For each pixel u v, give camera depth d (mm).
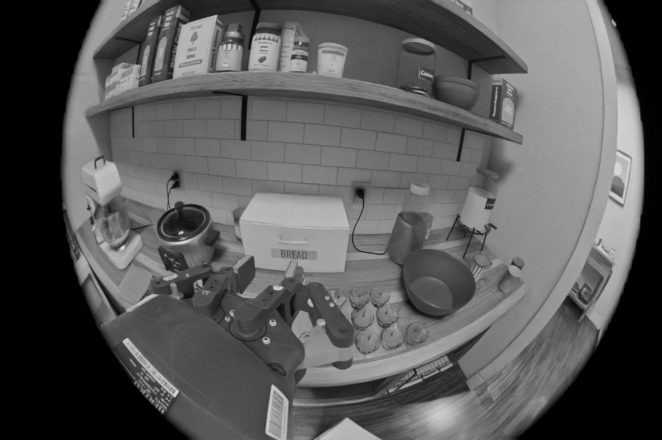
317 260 583
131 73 247
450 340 356
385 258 727
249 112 635
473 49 612
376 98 454
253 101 628
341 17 613
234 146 654
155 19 233
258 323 61
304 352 57
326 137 724
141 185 549
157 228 347
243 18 527
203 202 676
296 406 476
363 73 693
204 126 600
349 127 732
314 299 95
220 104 597
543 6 336
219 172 664
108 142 361
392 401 581
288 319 91
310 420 420
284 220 553
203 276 90
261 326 63
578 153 339
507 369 512
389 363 313
